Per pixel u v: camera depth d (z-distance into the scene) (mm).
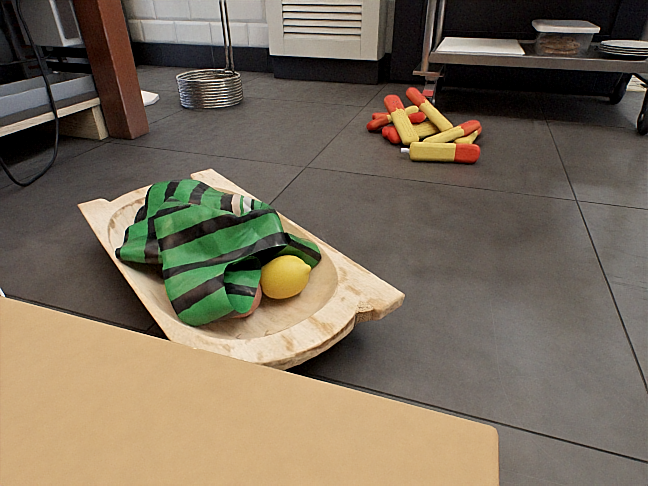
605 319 578
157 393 73
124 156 1109
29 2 1029
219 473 61
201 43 2108
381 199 891
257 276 516
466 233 773
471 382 490
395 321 576
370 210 850
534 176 991
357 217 825
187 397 72
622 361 515
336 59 1826
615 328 564
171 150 1150
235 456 63
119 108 1176
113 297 621
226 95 1486
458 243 744
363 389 482
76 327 87
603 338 548
